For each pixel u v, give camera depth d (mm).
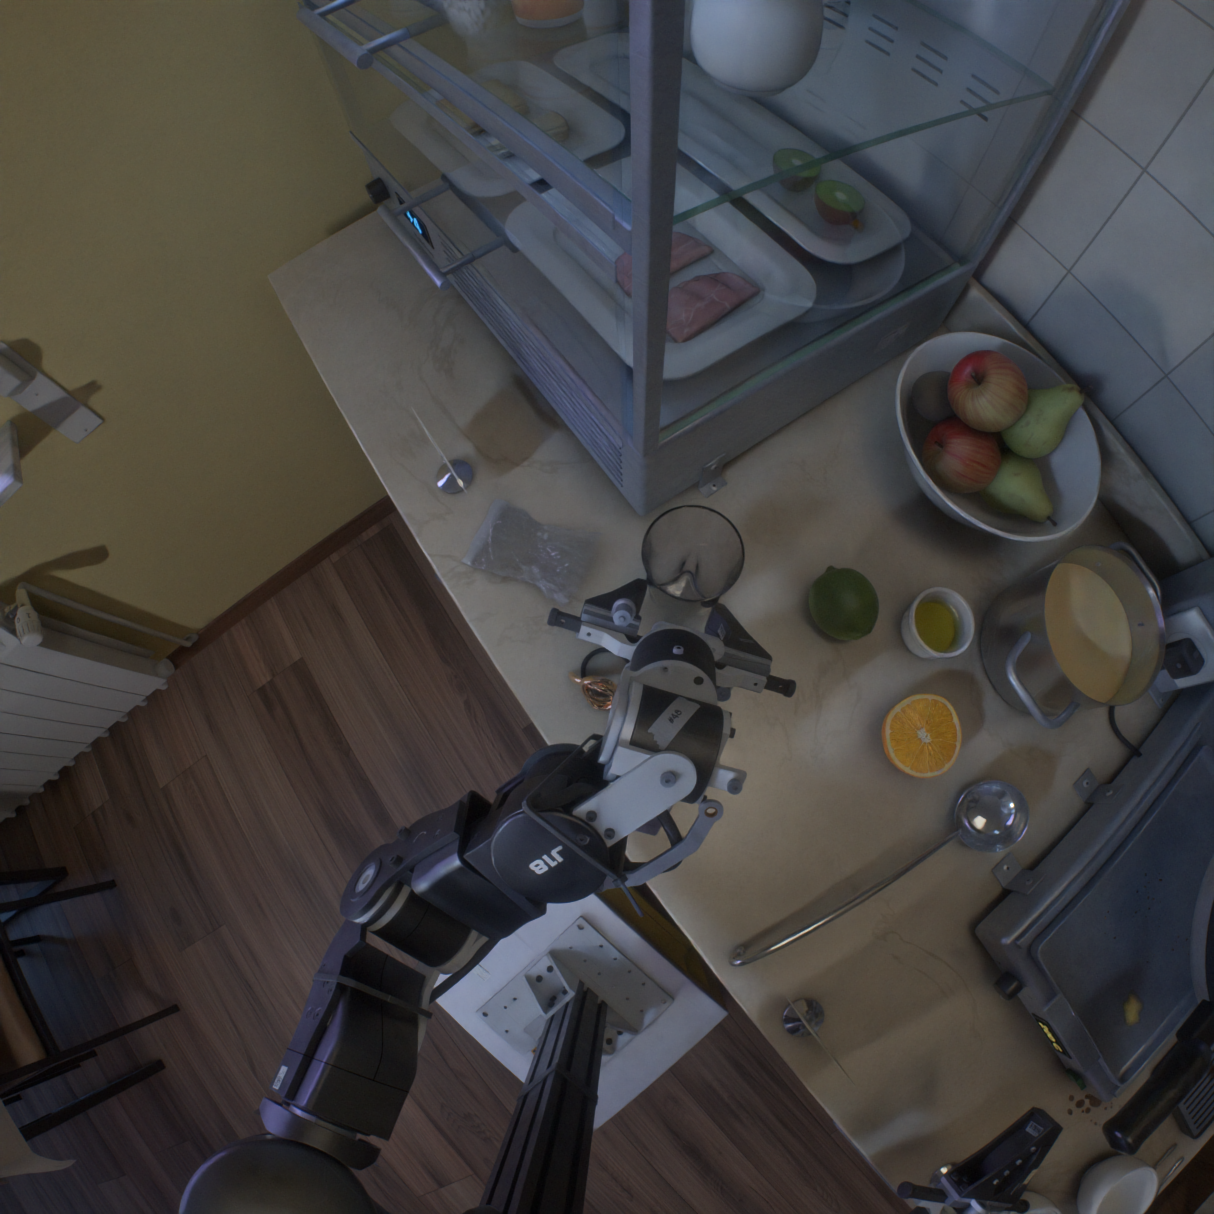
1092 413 565
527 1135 436
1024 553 605
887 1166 435
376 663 1482
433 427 659
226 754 1423
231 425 1007
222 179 632
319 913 1314
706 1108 1171
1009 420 486
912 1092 458
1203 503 508
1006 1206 285
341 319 710
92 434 800
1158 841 449
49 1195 982
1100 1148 412
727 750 560
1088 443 538
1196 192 336
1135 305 464
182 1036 1205
